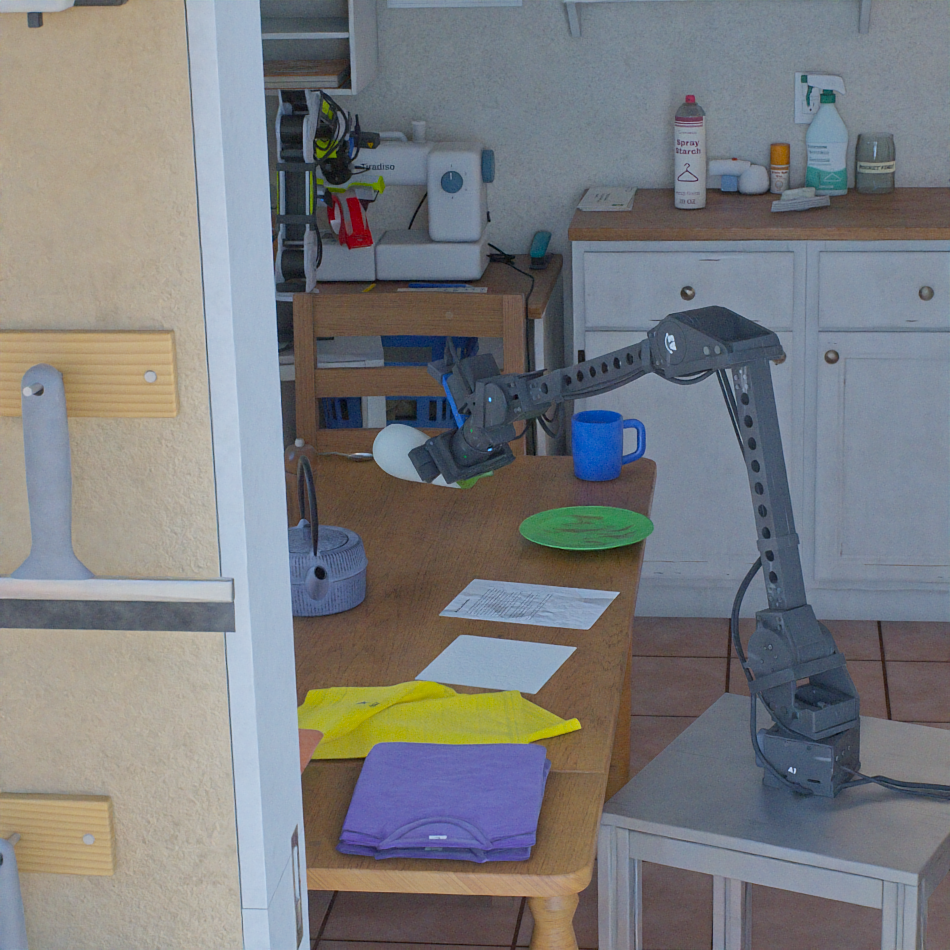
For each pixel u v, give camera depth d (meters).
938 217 4.944
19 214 1.615
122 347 1.620
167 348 1.617
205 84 1.573
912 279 4.902
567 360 5.492
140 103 1.582
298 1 5.318
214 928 1.762
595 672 2.999
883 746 2.935
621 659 3.039
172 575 1.681
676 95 5.280
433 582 3.334
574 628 3.148
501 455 3.332
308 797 2.668
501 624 3.170
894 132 5.247
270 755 1.757
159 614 1.618
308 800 2.661
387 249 5.146
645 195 5.265
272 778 1.765
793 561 2.821
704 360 2.799
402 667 3.032
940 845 2.675
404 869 2.495
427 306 4.188
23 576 1.619
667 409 5.055
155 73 1.575
